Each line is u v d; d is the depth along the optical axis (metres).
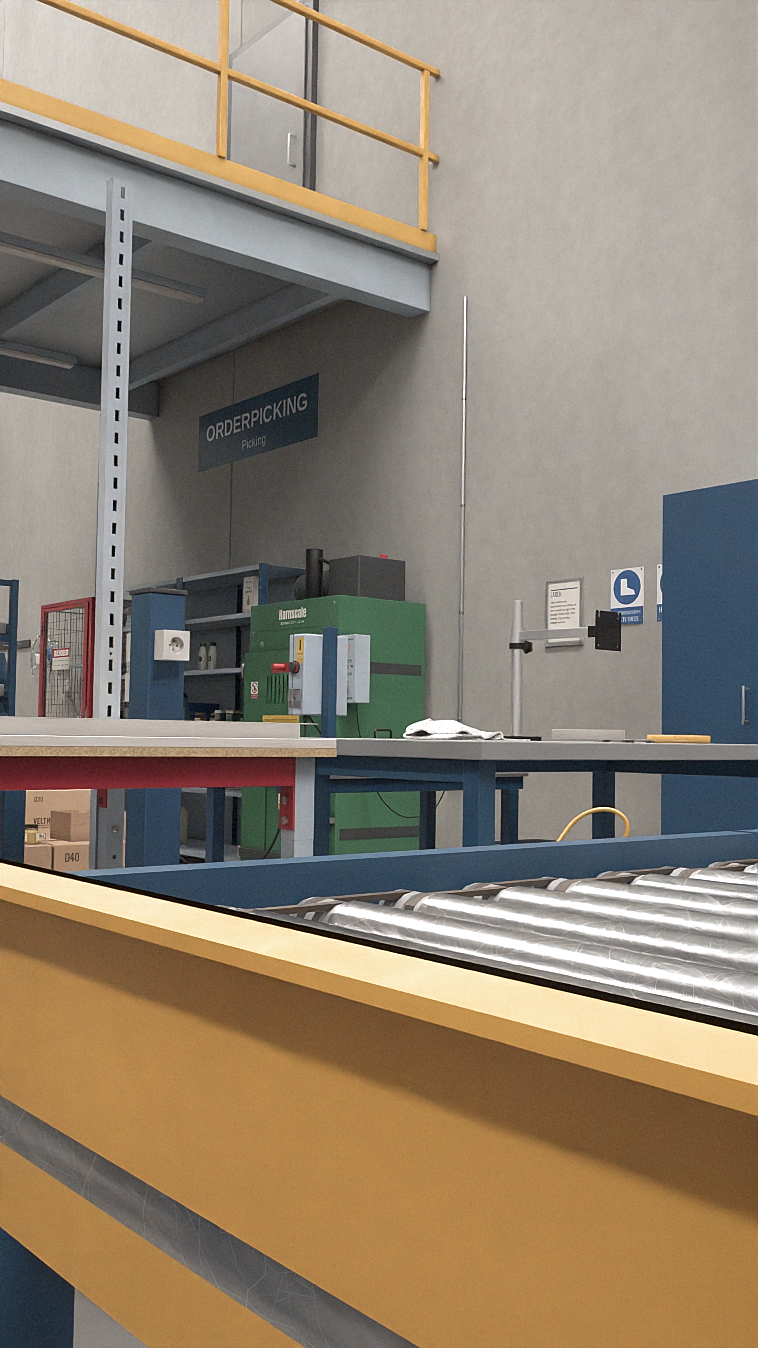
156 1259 0.330
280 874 0.816
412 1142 0.252
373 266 6.893
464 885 0.921
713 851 1.116
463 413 6.866
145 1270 0.334
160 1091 0.332
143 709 3.010
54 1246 0.378
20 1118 0.400
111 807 2.626
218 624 8.450
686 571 5.102
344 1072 0.271
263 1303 0.289
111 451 2.692
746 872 0.997
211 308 7.968
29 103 5.579
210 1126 0.312
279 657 6.918
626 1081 0.210
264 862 0.823
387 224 6.908
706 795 4.979
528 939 0.658
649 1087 0.207
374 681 6.715
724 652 4.941
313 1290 0.276
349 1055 0.270
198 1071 0.318
